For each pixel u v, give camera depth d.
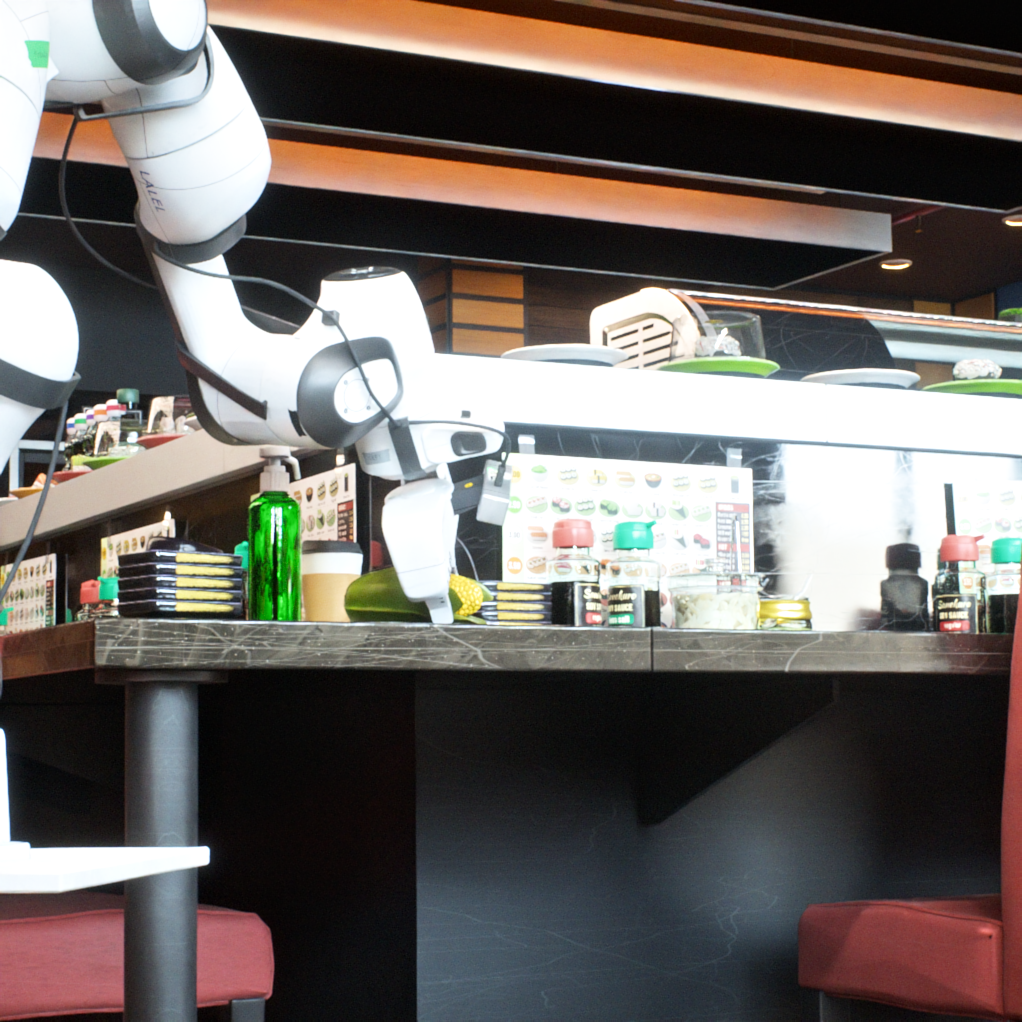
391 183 8.585
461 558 2.547
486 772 2.537
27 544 1.518
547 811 2.567
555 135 7.796
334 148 8.491
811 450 2.779
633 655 2.034
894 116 7.658
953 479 2.874
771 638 2.103
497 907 2.526
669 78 7.259
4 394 1.448
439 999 2.483
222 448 3.010
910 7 6.503
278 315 11.615
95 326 11.165
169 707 1.890
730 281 10.229
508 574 2.560
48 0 1.653
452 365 2.543
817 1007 2.493
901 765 2.796
